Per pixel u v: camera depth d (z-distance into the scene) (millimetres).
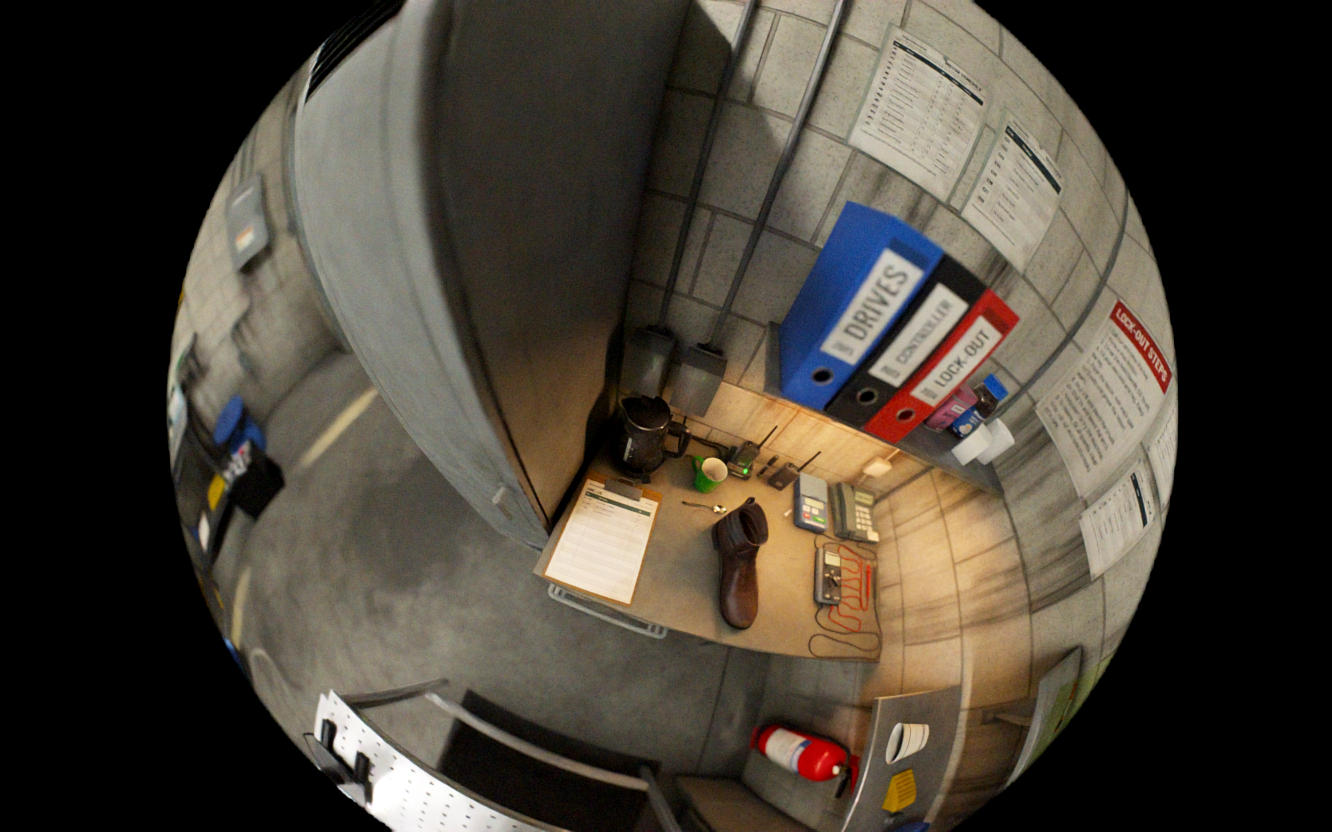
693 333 697
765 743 591
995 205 265
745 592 604
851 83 247
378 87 58
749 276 557
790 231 470
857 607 664
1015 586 312
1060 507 270
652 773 657
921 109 224
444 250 171
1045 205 188
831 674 715
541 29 101
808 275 485
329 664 443
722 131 376
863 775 193
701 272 581
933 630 474
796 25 195
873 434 444
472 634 892
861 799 148
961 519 559
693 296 627
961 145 230
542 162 216
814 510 815
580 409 638
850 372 367
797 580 700
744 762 725
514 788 457
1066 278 241
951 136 229
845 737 474
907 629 556
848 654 566
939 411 459
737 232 501
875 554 791
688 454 899
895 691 455
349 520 960
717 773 681
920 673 425
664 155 430
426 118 92
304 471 961
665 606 599
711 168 429
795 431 829
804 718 674
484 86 110
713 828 291
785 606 646
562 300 382
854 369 362
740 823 315
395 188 123
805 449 871
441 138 113
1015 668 187
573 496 729
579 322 465
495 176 177
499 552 1166
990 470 467
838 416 427
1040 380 401
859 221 308
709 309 639
